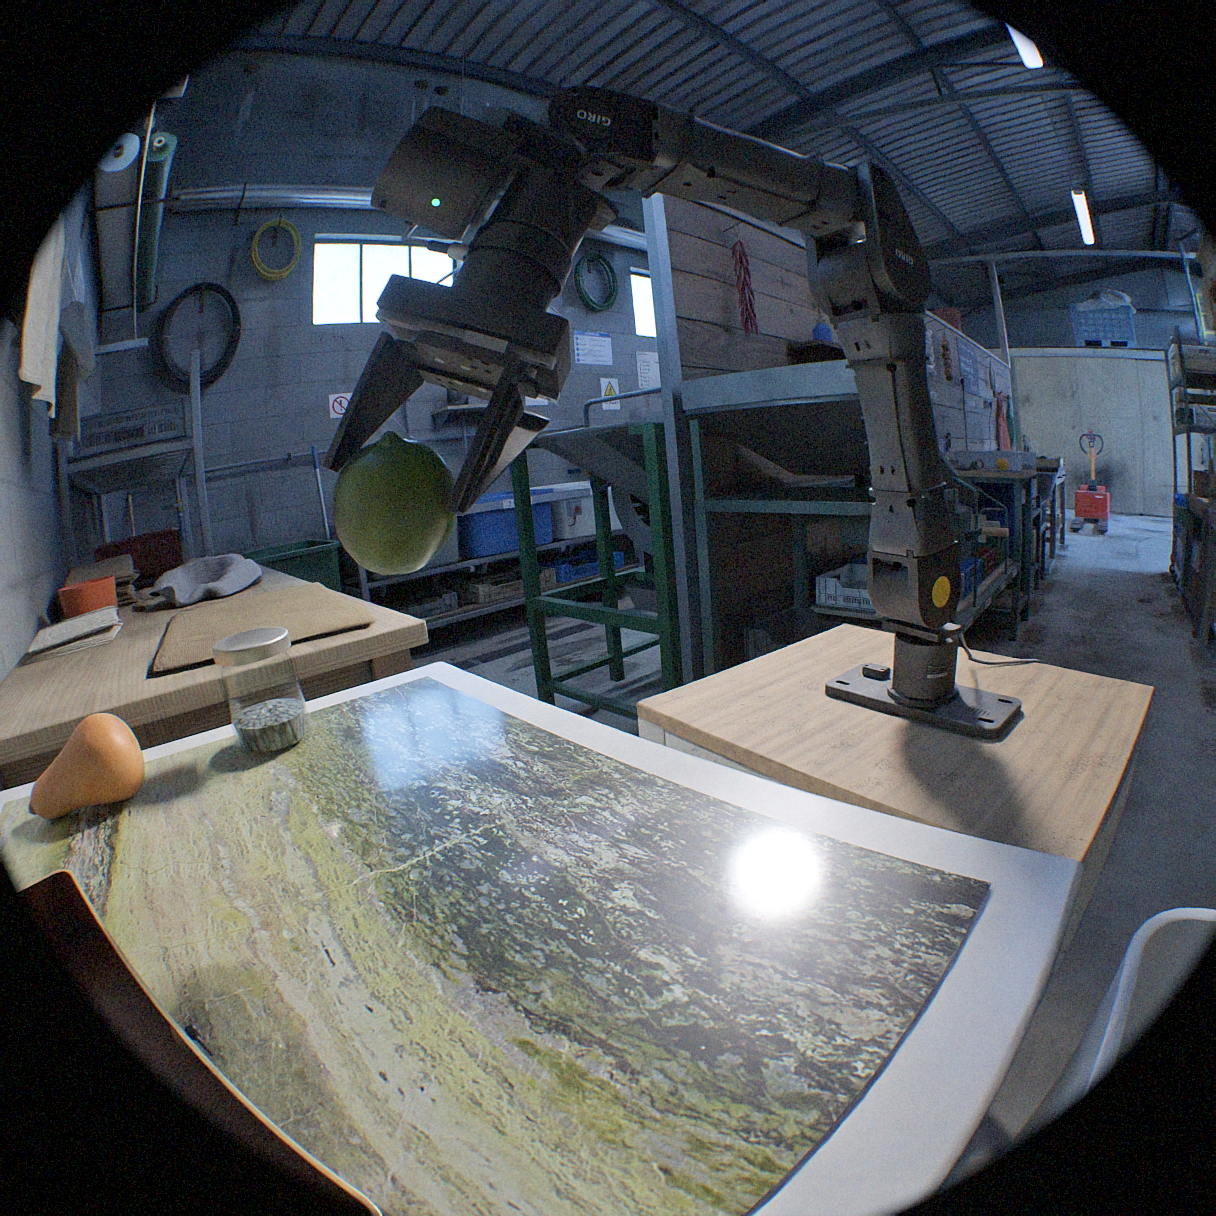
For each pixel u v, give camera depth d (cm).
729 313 186.4
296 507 347.1
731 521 195.1
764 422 164.8
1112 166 508.2
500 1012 18.2
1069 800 31.9
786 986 18.5
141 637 71.3
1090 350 721.1
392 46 299.0
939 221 801.9
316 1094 12.9
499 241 28.0
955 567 46.7
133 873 23.3
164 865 24.8
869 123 520.4
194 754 39.7
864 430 153.0
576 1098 14.2
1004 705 45.9
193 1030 12.7
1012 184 631.5
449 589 433.9
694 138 31.0
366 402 27.3
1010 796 34.4
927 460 43.5
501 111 396.9
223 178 260.3
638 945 21.8
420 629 68.3
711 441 184.9
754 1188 10.0
